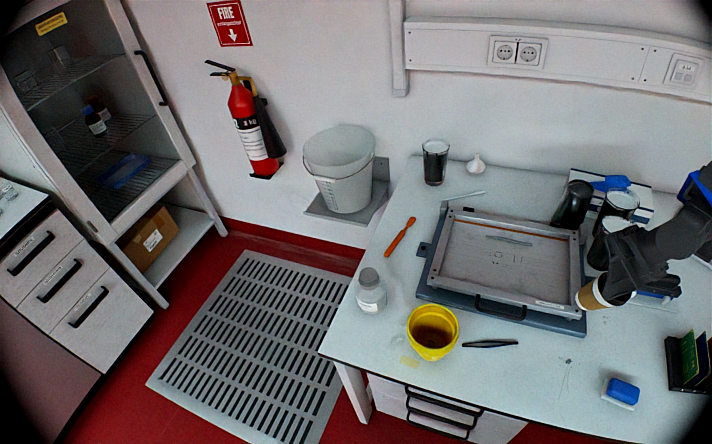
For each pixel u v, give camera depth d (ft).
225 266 6.392
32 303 3.582
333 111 4.138
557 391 2.085
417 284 2.813
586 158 3.364
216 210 6.850
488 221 3.008
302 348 5.051
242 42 3.902
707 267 2.537
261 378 4.773
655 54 2.314
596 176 3.156
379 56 3.456
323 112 4.203
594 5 2.461
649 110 2.809
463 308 2.576
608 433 1.846
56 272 3.841
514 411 2.040
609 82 2.603
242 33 3.817
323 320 5.363
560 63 2.657
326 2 3.256
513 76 3.106
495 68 2.896
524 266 2.681
